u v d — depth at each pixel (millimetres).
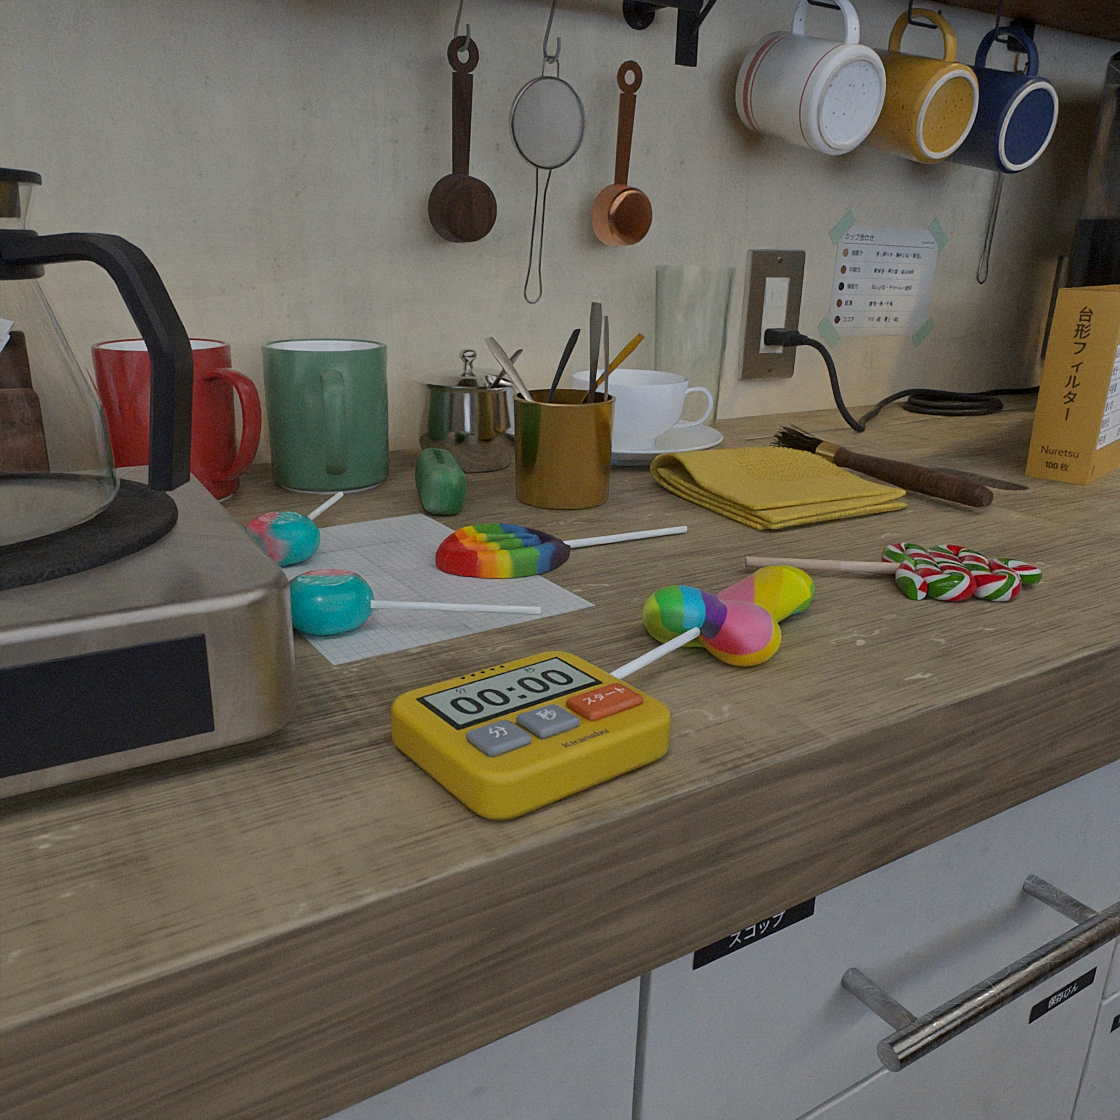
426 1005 263
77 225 598
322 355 585
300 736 321
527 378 796
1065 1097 586
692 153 819
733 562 506
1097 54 1057
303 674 366
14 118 566
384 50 664
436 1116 306
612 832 282
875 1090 455
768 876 329
